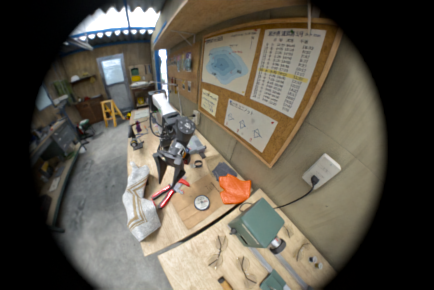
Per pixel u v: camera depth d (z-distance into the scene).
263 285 0.177
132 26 1.054
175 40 0.661
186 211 0.463
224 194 0.540
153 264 0.600
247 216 0.263
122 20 0.774
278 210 0.433
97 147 1.608
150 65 2.594
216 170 0.642
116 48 1.673
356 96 0.110
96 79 1.828
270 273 0.210
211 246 0.314
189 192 0.544
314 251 0.247
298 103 0.254
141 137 0.865
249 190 0.544
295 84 0.237
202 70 0.615
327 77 0.157
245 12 0.220
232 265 0.259
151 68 2.679
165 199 0.473
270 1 0.129
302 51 0.172
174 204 0.481
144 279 0.473
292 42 0.179
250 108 0.431
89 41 0.972
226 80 0.483
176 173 0.305
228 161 0.747
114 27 0.884
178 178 0.350
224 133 0.683
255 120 0.431
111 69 1.996
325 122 0.206
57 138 0.749
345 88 0.128
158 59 1.987
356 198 0.140
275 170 0.428
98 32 0.767
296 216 0.359
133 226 0.299
